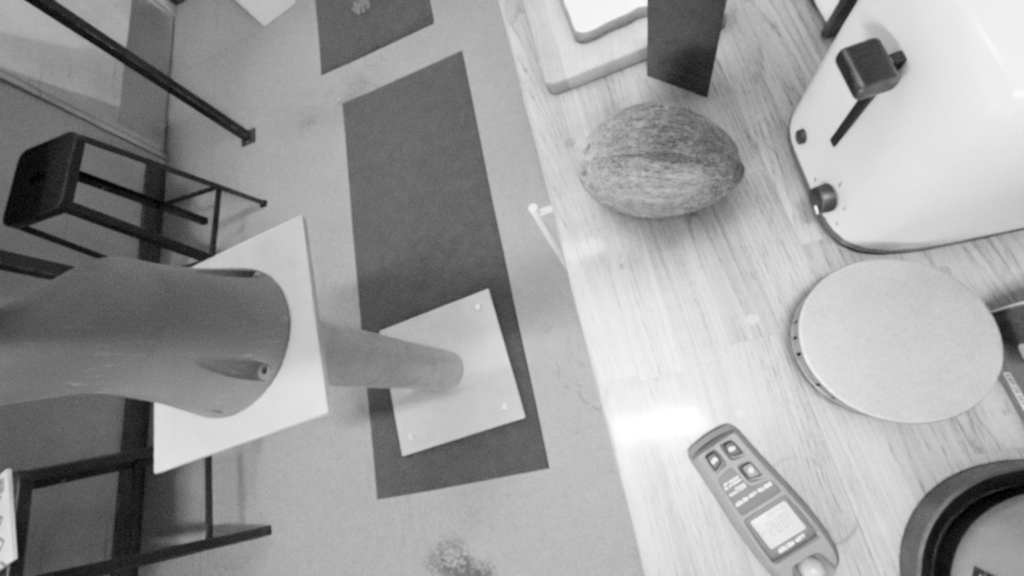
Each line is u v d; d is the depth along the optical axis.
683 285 0.399
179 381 0.545
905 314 0.307
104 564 1.072
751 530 0.317
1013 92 0.199
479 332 1.412
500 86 1.659
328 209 1.771
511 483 1.280
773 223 0.388
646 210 0.374
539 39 0.493
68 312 0.443
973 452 0.309
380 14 1.963
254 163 1.980
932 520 0.291
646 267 0.413
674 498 0.359
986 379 0.285
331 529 1.418
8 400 0.415
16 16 1.739
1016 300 0.323
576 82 0.478
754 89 0.424
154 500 1.671
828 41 0.414
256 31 2.228
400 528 1.348
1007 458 0.303
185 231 2.009
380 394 1.480
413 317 1.516
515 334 1.386
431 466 1.362
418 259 1.570
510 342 1.384
